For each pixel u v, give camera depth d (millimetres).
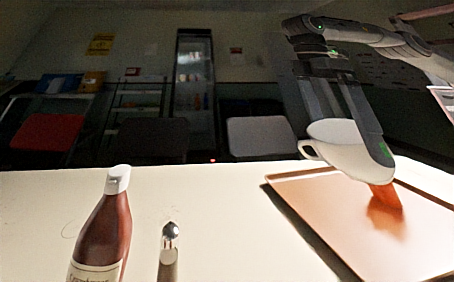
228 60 2753
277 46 3153
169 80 2476
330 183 470
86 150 1846
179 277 260
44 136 912
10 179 489
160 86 2411
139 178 494
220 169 540
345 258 273
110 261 203
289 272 266
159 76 2212
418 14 856
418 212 375
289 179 486
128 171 268
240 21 3329
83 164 1575
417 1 1851
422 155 1745
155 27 3092
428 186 464
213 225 346
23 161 1624
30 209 385
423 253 292
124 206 242
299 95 2587
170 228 268
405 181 461
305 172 509
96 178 494
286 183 470
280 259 285
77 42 2782
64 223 350
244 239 318
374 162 208
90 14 3188
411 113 1851
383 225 344
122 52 2719
